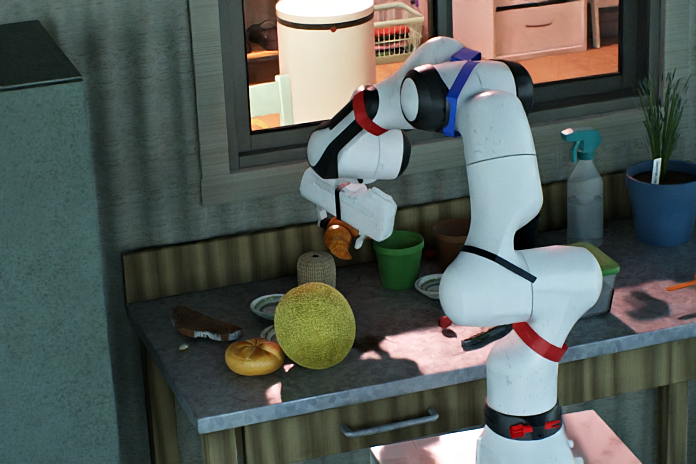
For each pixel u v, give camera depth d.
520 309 2.771
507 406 2.838
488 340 3.330
